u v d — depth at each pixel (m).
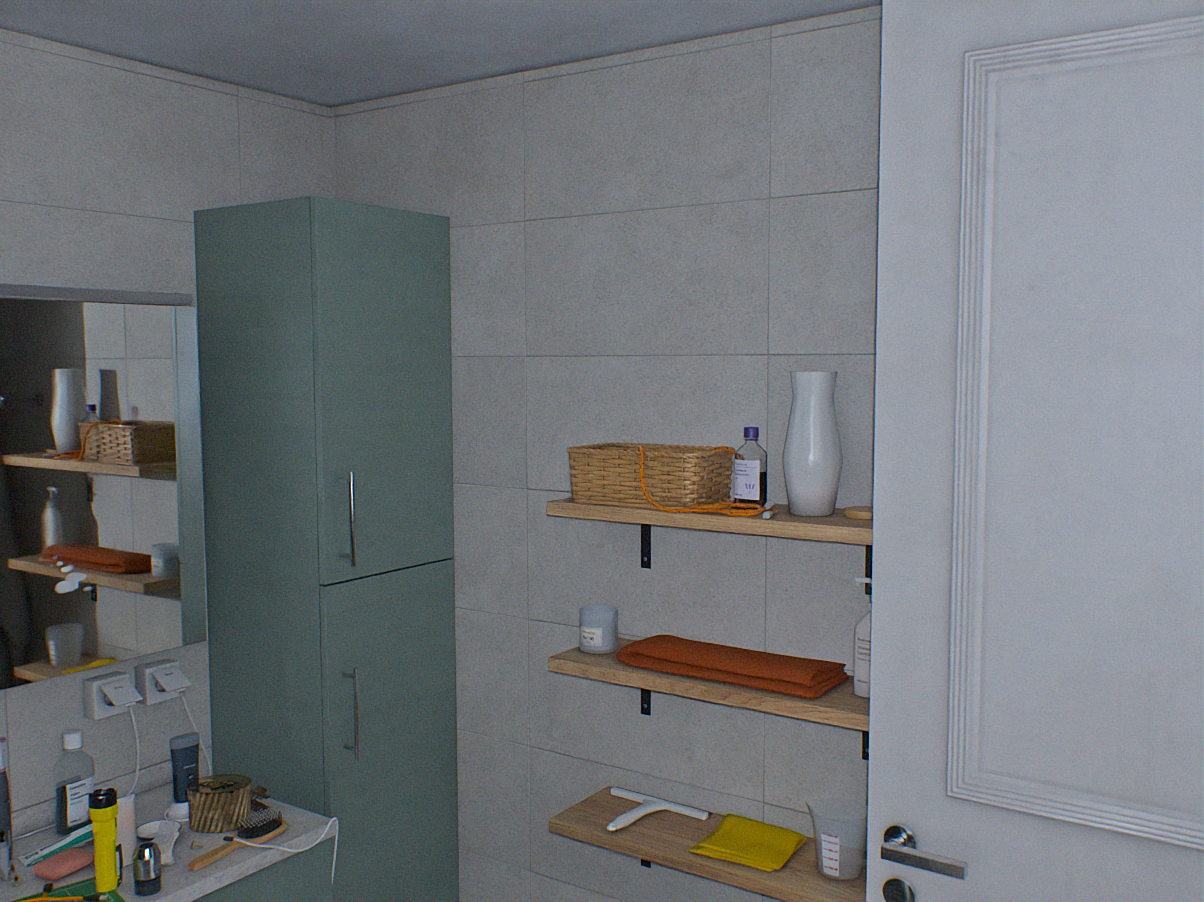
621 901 2.509
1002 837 1.657
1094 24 1.508
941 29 1.622
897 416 1.701
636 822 2.305
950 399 1.654
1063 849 1.609
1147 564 1.516
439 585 2.668
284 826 2.266
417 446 2.585
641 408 2.384
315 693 2.415
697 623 2.345
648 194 2.337
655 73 2.307
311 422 2.360
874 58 2.047
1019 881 1.648
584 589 2.504
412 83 2.598
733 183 2.226
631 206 2.362
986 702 1.652
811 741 2.217
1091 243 1.527
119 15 2.081
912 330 1.678
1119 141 1.498
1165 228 1.475
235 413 2.498
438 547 2.659
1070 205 1.538
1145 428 1.505
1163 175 1.471
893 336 1.695
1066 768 1.595
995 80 1.583
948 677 1.685
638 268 2.364
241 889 2.143
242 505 2.507
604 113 2.383
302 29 2.173
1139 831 1.535
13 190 2.194
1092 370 1.537
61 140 2.269
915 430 1.687
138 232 2.419
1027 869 1.640
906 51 1.653
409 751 2.609
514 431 2.584
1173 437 1.487
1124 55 1.487
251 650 2.526
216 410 2.534
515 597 2.618
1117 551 1.536
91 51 2.313
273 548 2.458
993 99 1.586
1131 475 1.519
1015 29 1.565
